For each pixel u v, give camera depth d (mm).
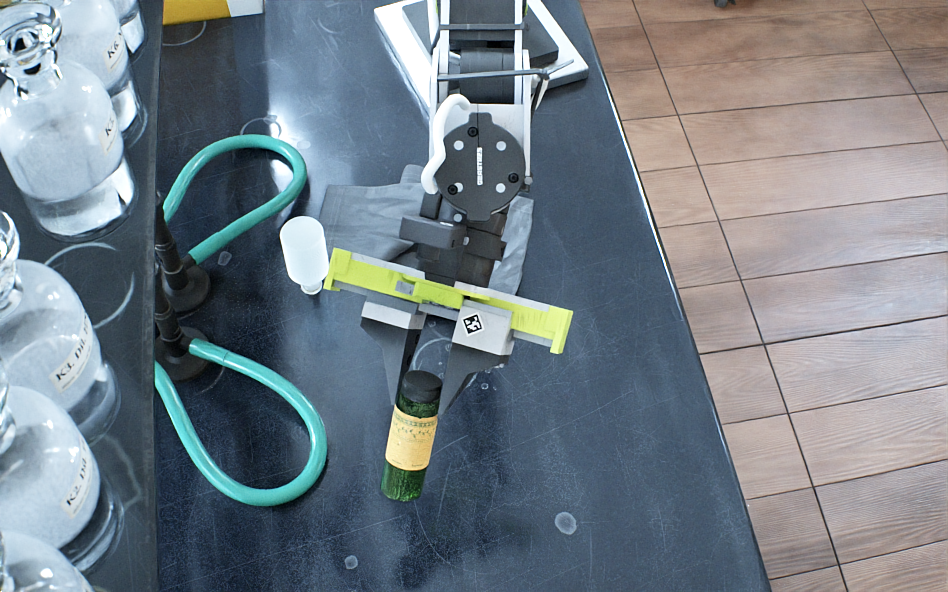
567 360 1015
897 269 2092
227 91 1212
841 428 1884
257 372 958
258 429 965
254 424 968
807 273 2081
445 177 715
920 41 2498
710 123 2309
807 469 1838
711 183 2210
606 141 1177
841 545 1753
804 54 2450
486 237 774
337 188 1128
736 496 936
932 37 2509
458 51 832
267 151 1159
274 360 1008
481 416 979
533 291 1059
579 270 1075
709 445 965
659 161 2241
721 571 895
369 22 1283
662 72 2398
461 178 715
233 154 1156
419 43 1228
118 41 657
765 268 2086
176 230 1095
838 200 2192
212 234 1093
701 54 2436
